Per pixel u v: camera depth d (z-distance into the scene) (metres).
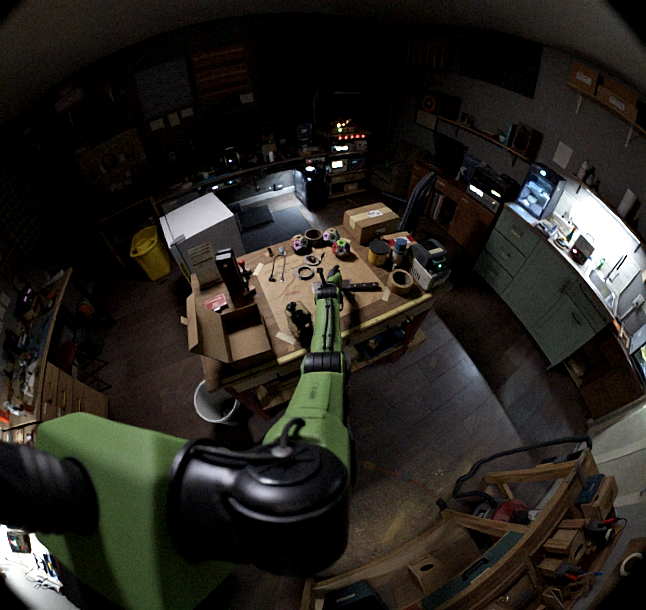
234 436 1.361
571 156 0.937
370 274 1.017
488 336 1.710
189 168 2.150
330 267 1.050
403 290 0.917
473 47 1.105
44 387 0.754
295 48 1.681
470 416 1.337
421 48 1.601
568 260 1.053
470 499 0.973
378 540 0.910
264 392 1.274
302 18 1.396
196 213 1.430
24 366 0.749
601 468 0.460
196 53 1.336
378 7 1.061
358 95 2.393
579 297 1.025
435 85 1.860
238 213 2.722
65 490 0.060
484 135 1.557
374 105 2.568
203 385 1.252
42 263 1.347
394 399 1.483
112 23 0.417
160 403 1.474
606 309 0.783
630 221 0.559
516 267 1.572
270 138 2.288
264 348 0.819
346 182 2.924
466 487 1.034
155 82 1.379
